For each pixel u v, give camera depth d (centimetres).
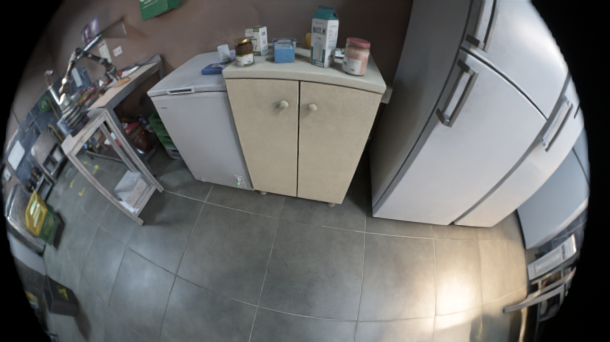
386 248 113.7
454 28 34.2
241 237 119.0
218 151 108.9
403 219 118.4
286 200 136.2
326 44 53.3
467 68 33.7
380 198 115.1
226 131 93.9
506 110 37.7
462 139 57.5
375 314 88.2
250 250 114.0
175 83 77.1
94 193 132.7
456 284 90.8
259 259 110.7
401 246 113.8
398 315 85.7
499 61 26.7
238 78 65.3
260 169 110.3
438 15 40.9
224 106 80.6
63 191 129.6
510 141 45.9
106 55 102.0
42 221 62.0
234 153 107.6
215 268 105.4
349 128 74.9
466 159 64.4
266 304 94.0
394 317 85.3
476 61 32.2
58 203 116.3
